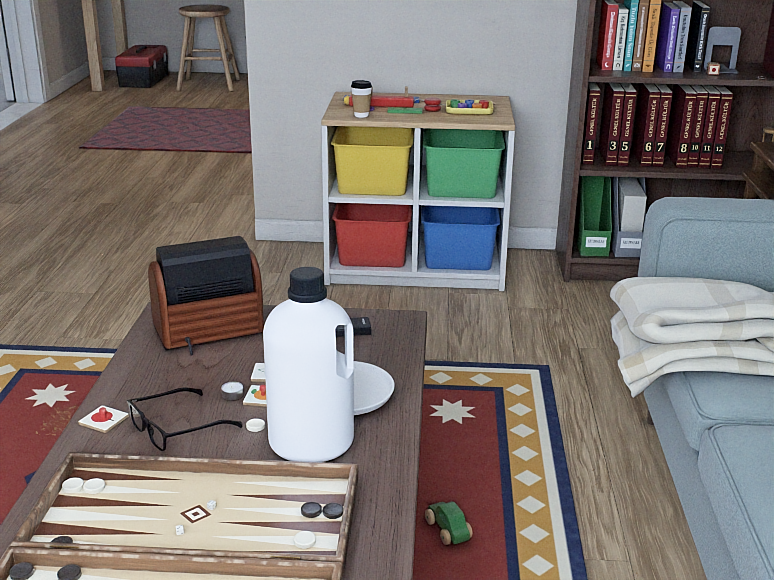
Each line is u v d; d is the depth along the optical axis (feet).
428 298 10.373
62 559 4.305
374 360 6.121
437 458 7.638
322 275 4.835
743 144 10.984
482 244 10.423
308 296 4.808
